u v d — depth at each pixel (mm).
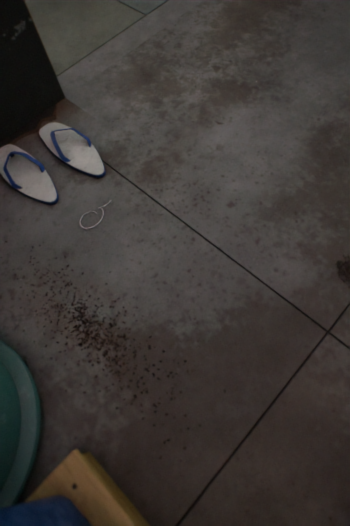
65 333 685
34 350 675
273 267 715
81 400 629
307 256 720
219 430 593
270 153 843
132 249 756
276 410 601
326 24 1039
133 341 669
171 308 692
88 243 770
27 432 568
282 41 1020
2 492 533
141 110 937
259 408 603
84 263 749
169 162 853
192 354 651
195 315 683
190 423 601
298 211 768
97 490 486
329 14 1058
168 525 541
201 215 781
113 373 646
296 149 843
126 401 623
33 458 562
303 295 685
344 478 552
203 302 693
